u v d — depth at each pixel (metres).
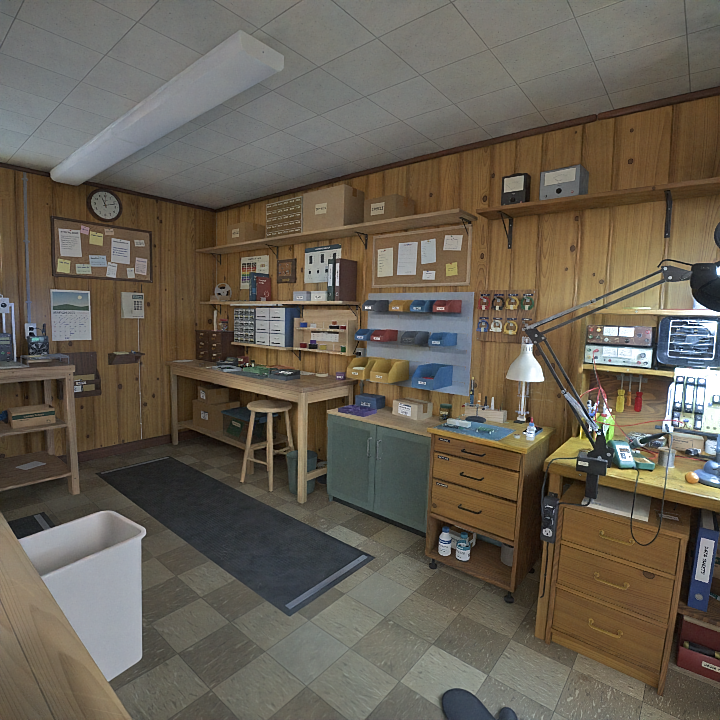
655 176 1.885
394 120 2.172
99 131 2.352
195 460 3.566
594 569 1.487
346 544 2.318
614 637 1.453
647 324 1.946
